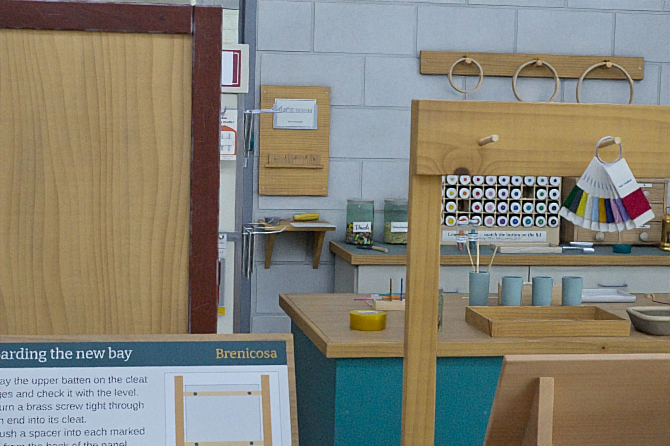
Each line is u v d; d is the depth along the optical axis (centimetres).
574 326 354.8
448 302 406.7
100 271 216.5
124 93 214.6
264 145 550.2
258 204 553.9
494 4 563.1
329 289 562.3
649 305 410.7
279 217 541.8
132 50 214.2
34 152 213.0
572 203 172.9
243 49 349.5
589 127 174.3
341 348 338.5
